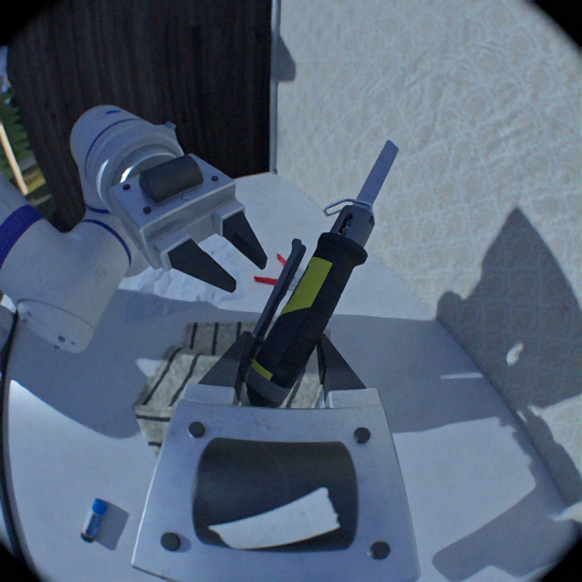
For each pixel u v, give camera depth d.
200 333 0.452
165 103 1.236
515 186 0.242
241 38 1.082
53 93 0.669
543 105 0.132
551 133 0.145
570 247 0.185
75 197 1.303
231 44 1.095
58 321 0.154
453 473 0.278
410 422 0.351
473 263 0.373
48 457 0.232
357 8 0.268
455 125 0.287
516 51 0.111
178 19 0.769
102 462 0.264
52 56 0.463
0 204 0.102
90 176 0.156
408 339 0.465
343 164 0.602
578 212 0.156
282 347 0.130
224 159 1.841
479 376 0.401
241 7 0.862
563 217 0.183
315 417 0.078
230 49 1.126
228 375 0.112
